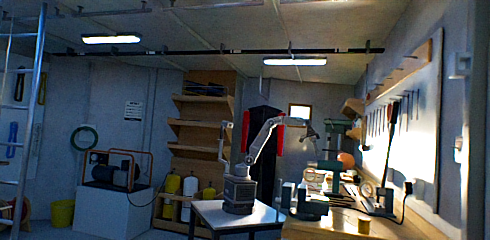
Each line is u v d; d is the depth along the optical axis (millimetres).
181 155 3546
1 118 2780
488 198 708
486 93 736
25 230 2817
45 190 3192
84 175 2988
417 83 1217
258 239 3091
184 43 2484
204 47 2561
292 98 3735
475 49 751
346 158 2765
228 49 2567
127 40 2316
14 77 2871
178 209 3177
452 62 782
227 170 1991
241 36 2190
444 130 970
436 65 1025
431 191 1001
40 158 3187
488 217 704
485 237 713
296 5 1596
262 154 3353
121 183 2941
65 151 3266
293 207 1214
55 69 3262
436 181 985
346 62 2682
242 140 3430
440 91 1003
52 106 3240
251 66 3156
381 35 1937
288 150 3693
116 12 1741
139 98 3542
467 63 770
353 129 2677
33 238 2676
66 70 3296
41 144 3194
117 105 3459
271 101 3737
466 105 761
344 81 3554
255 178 3357
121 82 3482
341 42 2143
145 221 3034
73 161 3288
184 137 3554
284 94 3740
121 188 2864
